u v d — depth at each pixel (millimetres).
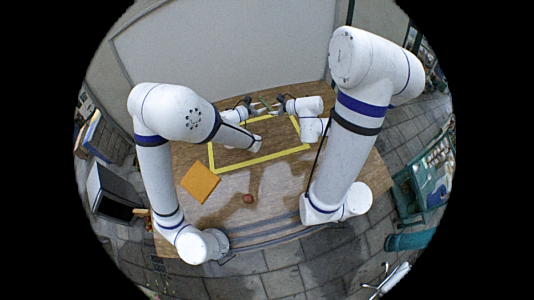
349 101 255
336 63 243
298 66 1269
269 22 846
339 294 839
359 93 228
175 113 253
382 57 160
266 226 779
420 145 1755
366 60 168
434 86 2746
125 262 892
